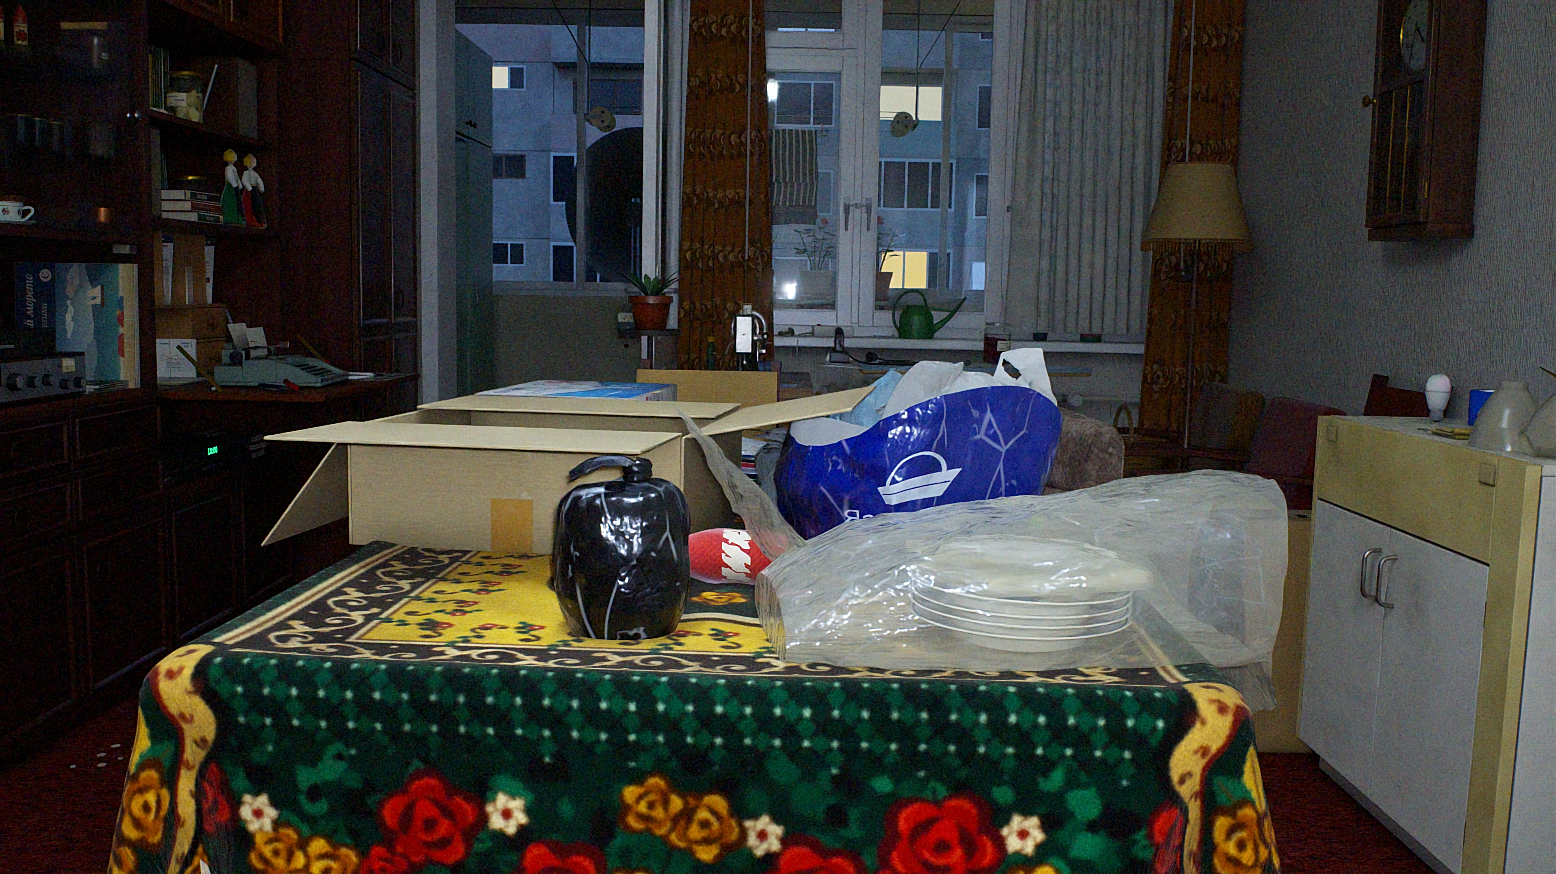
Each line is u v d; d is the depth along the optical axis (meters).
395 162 4.630
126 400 3.242
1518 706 2.094
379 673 0.970
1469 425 2.699
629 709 0.952
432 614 1.178
